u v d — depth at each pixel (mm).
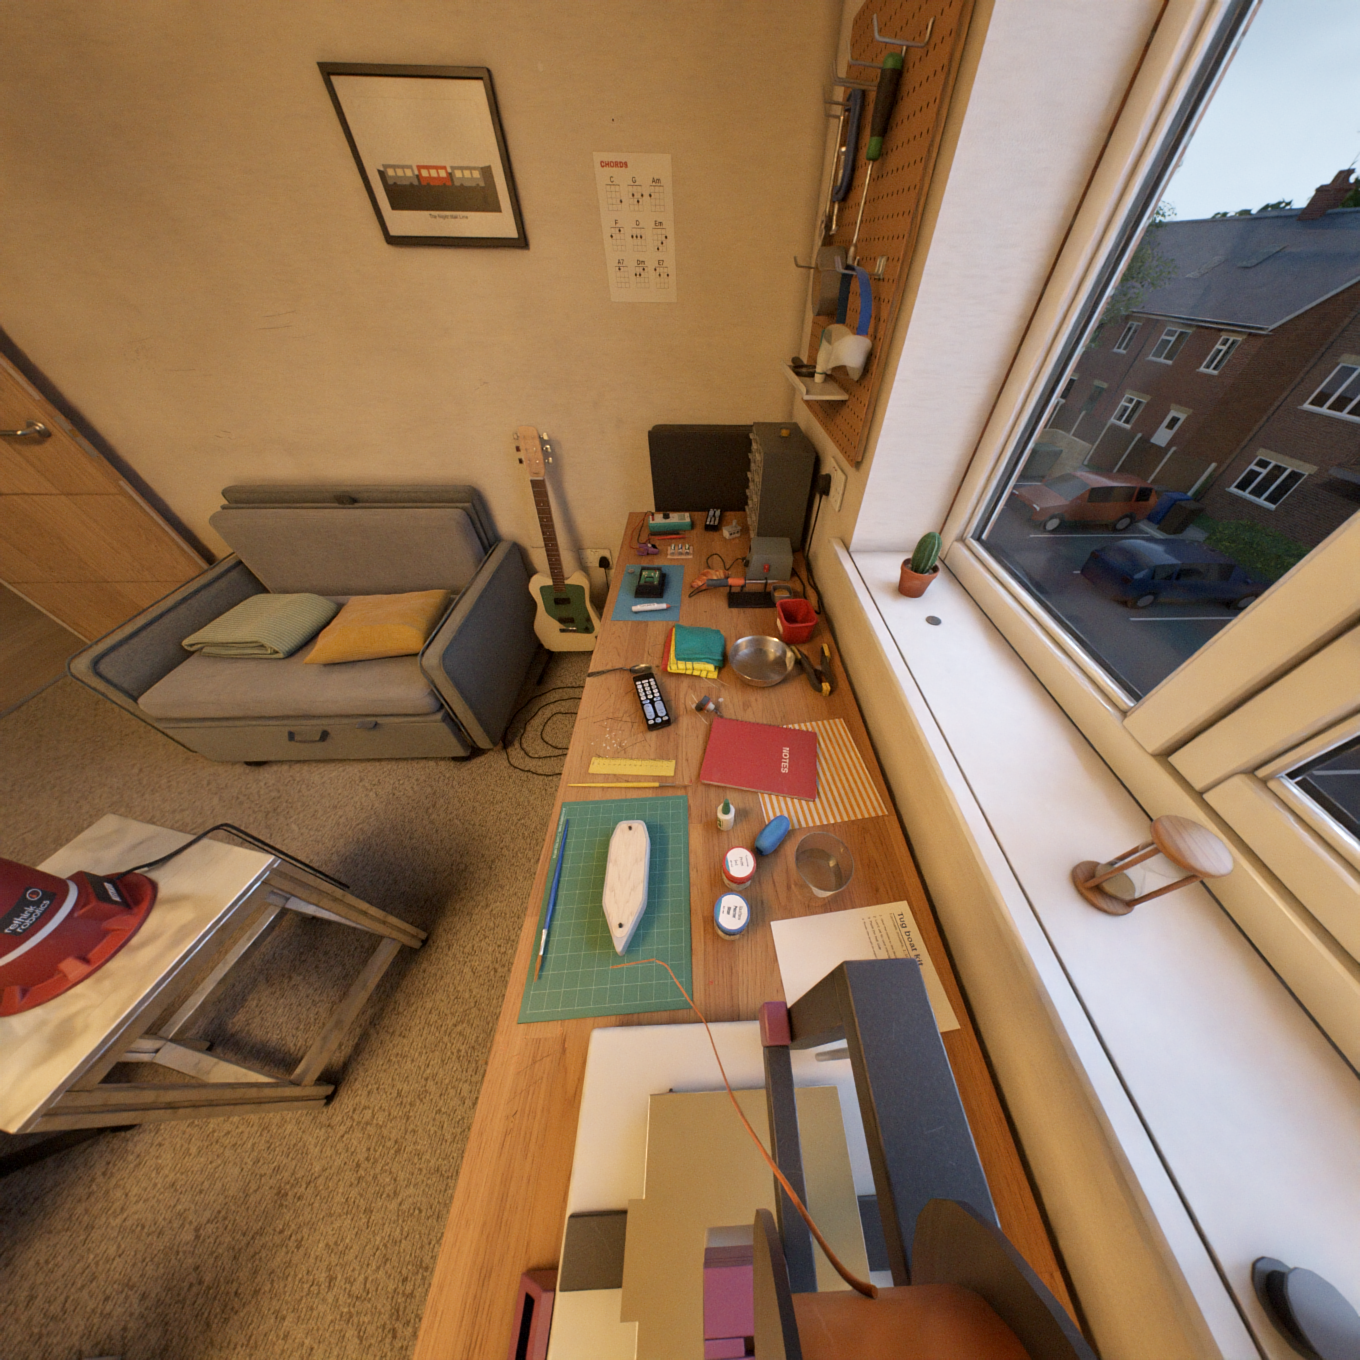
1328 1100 344
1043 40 498
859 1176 395
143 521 1628
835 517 1073
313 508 1612
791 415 1557
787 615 1070
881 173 724
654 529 1425
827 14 969
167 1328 792
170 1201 897
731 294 1310
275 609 1503
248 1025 1101
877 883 638
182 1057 956
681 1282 334
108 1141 956
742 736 815
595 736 825
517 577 1832
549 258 1239
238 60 984
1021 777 555
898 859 663
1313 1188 311
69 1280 827
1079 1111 394
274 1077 940
